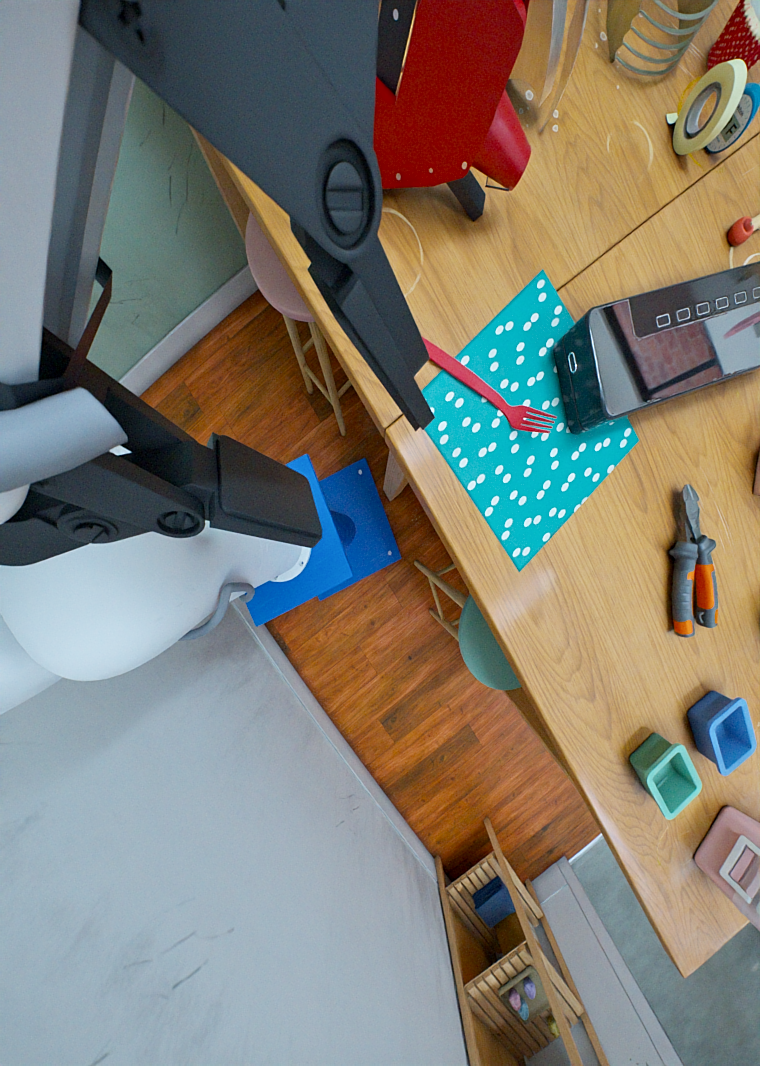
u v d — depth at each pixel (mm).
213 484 63
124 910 377
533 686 306
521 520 285
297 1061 447
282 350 1072
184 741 608
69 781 401
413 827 1334
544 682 306
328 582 423
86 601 108
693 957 381
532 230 256
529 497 283
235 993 433
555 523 288
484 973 918
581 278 265
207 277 887
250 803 671
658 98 251
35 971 282
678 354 228
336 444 1125
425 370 263
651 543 300
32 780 365
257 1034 425
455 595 707
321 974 576
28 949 286
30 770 368
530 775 1355
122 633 117
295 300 490
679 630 300
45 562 101
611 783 329
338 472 1123
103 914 356
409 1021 696
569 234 259
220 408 1076
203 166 658
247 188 234
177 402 1060
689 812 346
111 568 115
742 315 229
